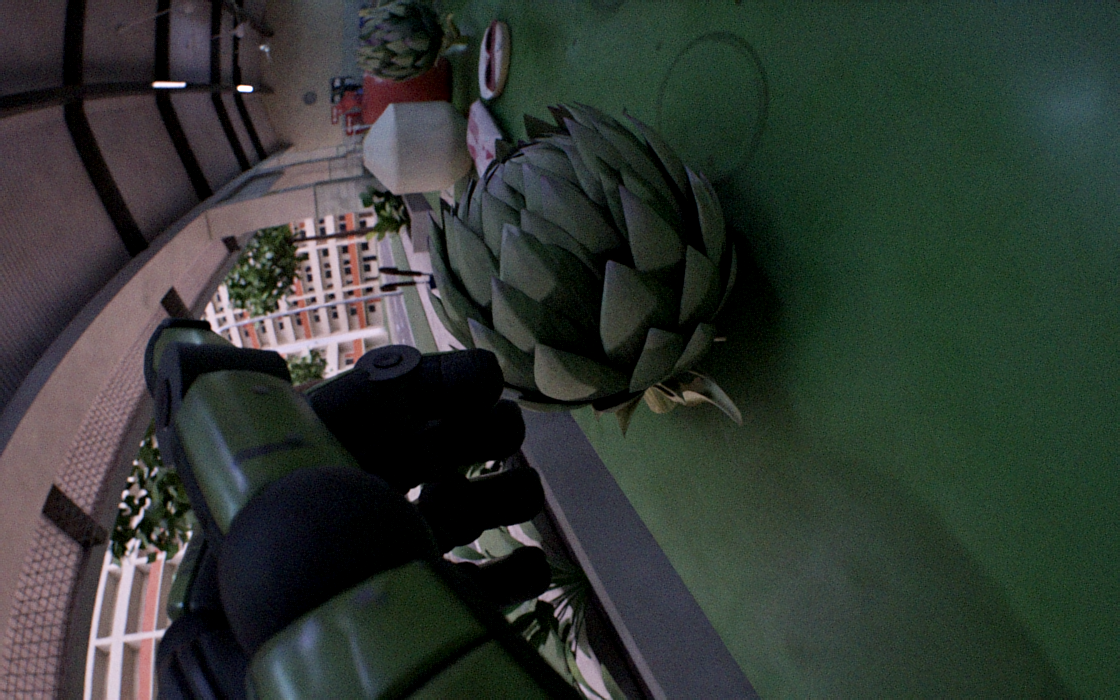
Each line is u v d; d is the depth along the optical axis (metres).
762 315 0.158
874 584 0.131
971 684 0.095
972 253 0.082
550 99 0.267
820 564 0.153
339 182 4.564
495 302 0.121
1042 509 0.076
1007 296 0.077
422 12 0.342
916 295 0.101
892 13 0.070
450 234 0.122
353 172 6.761
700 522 0.221
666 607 1.044
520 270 0.114
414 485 0.103
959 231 0.084
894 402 0.116
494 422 0.103
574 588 1.252
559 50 0.238
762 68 0.119
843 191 0.112
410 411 0.089
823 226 0.123
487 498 0.110
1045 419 0.073
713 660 0.945
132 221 2.679
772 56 0.114
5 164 0.962
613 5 0.175
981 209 0.076
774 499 0.171
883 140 0.093
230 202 4.132
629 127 0.199
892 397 0.116
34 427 1.227
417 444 0.100
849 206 0.112
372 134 0.412
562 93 0.250
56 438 1.424
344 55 8.988
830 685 0.153
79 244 2.041
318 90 9.363
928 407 0.105
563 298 0.119
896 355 0.112
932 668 0.109
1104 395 0.058
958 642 0.101
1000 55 0.051
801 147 0.119
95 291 2.267
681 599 1.064
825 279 0.128
